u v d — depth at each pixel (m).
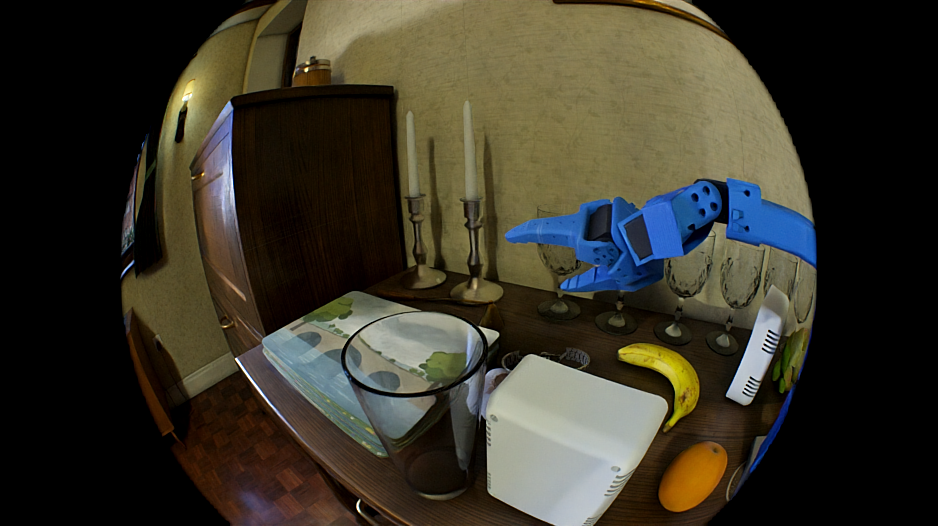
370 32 0.635
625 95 0.418
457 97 0.589
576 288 0.275
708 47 0.261
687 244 0.175
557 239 0.234
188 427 0.898
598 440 0.136
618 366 0.372
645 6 0.292
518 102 0.528
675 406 0.268
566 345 0.430
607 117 0.452
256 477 0.824
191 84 0.731
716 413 0.244
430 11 0.531
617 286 0.247
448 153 0.647
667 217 0.155
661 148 0.418
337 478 0.241
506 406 0.171
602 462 0.129
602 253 0.207
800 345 0.159
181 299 1.149
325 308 0.501
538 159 0.550
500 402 0.174
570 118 0.489
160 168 0.840
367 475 0.241
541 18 0.429
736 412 0.228
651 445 0.241
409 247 0.798
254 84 1.196
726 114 0.313
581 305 0.532
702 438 0.220
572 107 0.479
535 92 0.503
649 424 0.135
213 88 1.000
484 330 0.427
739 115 0.292
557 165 0.534
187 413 1.000
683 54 0.312
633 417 0.143
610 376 0.357
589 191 0.519
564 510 0.161
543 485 0.166
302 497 0.810
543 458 0.157
